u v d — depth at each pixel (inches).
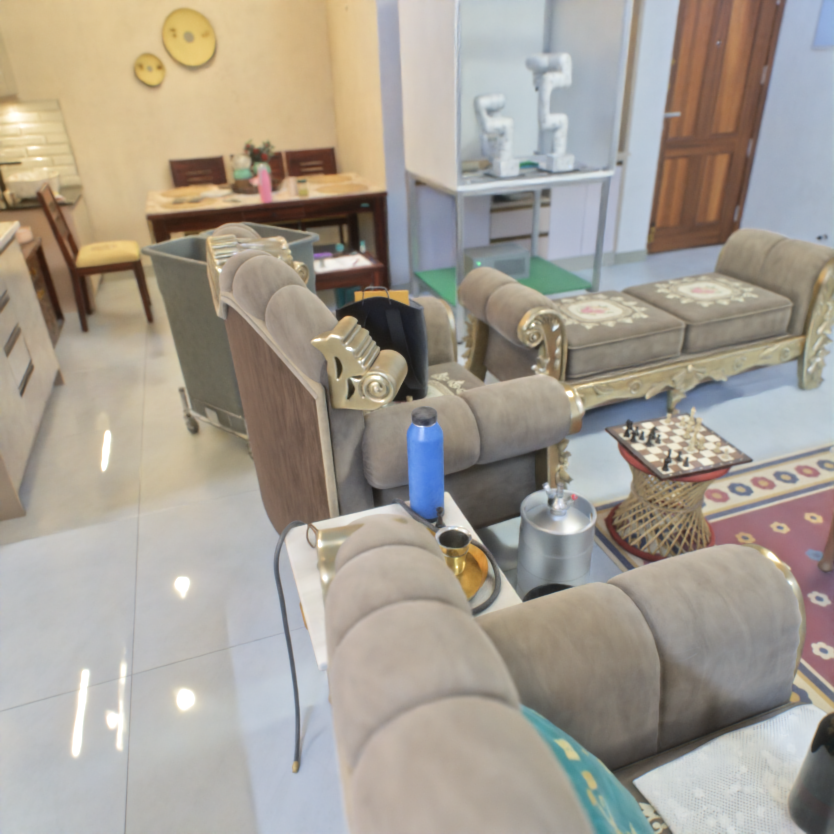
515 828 15.76
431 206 177.66
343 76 191.15
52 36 177.77
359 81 176.68
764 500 97.23
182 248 110.51
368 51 164.27
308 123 208.53
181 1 183.62
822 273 116.43
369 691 21.31
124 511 100.88
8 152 185.92
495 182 138.71
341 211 167.40
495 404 71.01
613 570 85.63
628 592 45.62
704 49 190.15
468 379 93.50
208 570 88.43
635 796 40.60
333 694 23.67
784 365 137.93
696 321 112.59
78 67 182.68
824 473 102.74
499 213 185.10
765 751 42.59
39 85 181.63
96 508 101.83
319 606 51.74
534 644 41.39
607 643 41.96
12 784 62.83
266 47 195.36
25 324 121.74
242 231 75.17
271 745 65.44
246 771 63.14
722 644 43.78
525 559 75.96
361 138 185.45
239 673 73.31
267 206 159.90
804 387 127.49
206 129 199.88
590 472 105.64
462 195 137.80
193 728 67.44
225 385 107.73
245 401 76.56
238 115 201.02
